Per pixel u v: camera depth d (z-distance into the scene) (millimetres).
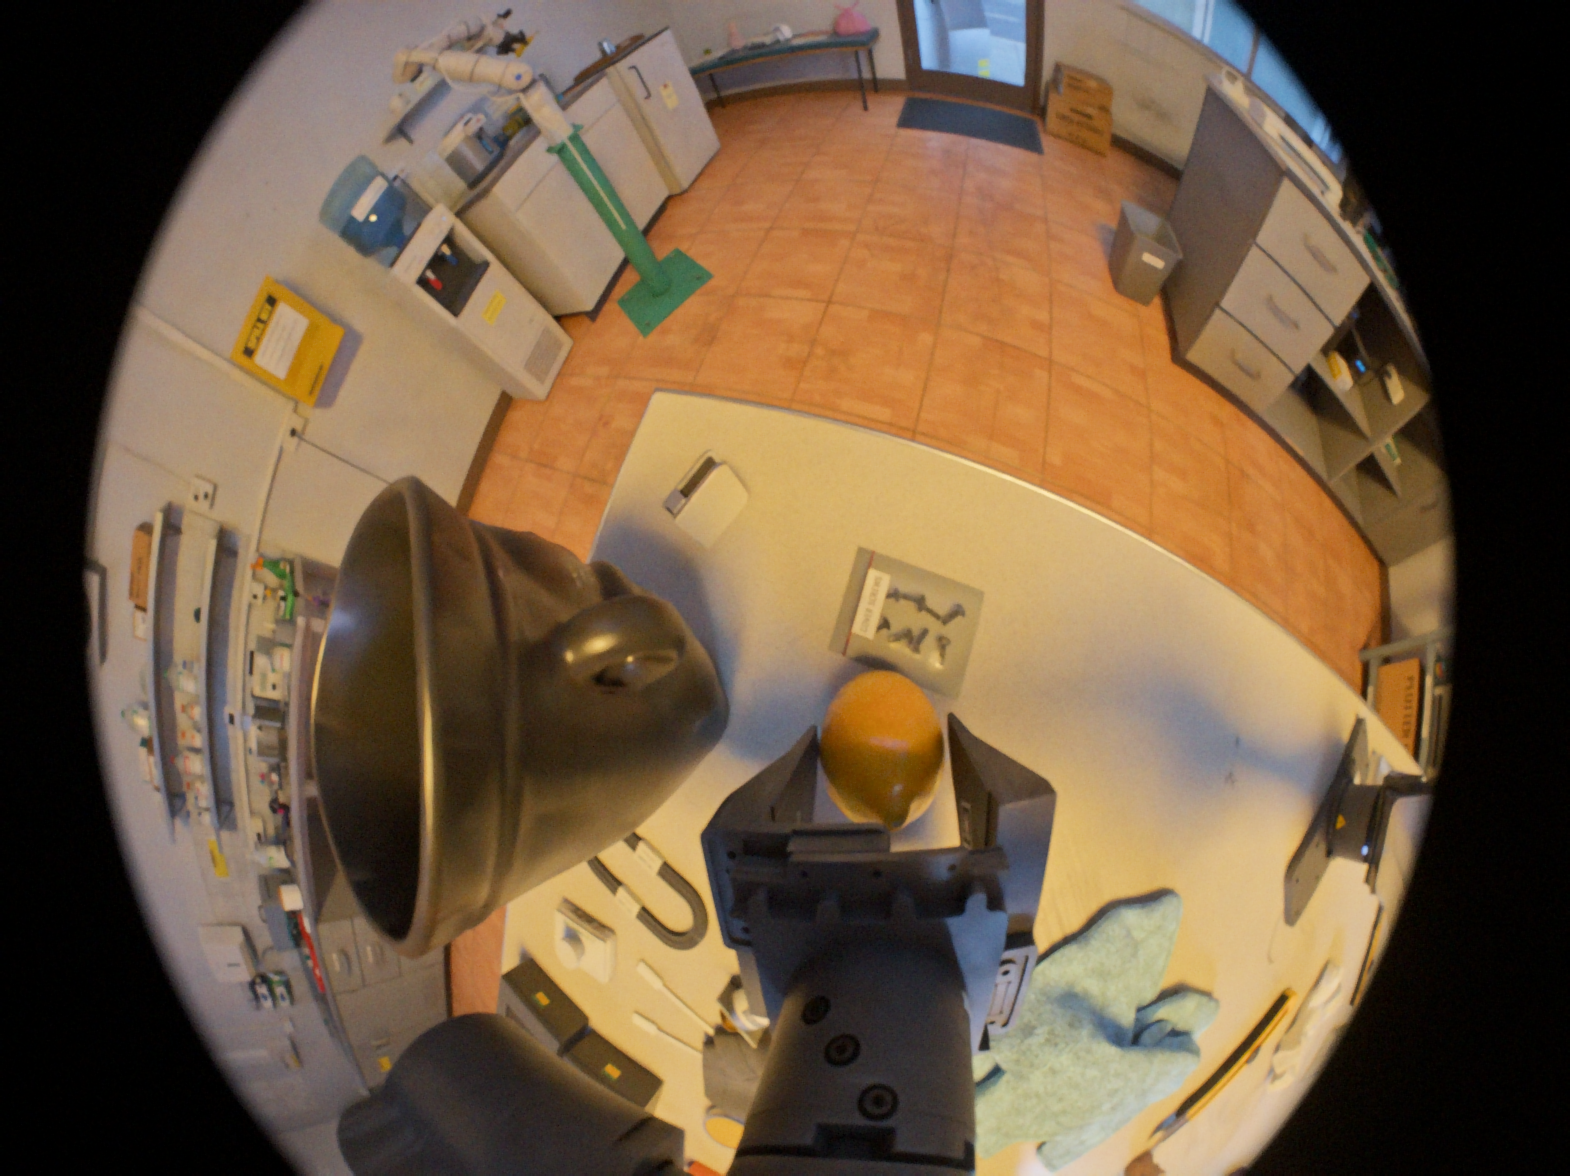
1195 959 106
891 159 1330
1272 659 129
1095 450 893
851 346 1182
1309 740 92
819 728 235
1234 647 148
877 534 246
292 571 760
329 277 600
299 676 600
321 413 797
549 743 80
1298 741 100
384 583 98
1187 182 431
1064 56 680
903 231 1220
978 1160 116
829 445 266
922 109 1370
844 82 1544
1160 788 157
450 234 897
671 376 1379
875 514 248
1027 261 1048
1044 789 95
